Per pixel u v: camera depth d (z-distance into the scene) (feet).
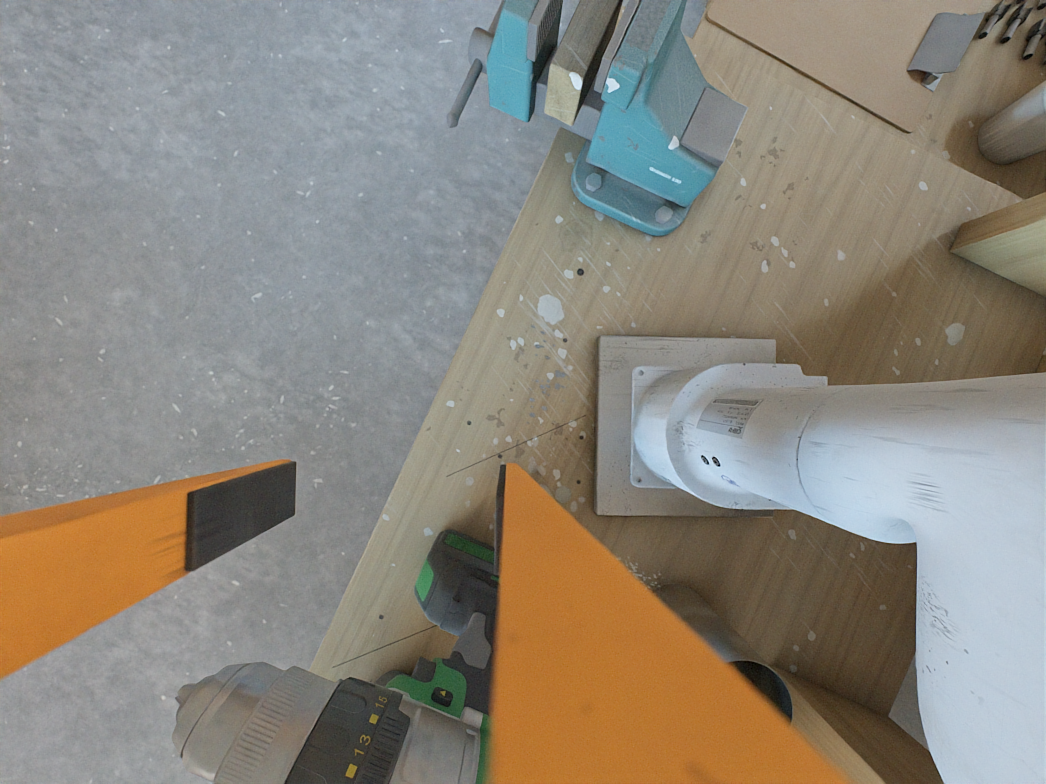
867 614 1.176
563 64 0.827
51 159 3.887
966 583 0.346
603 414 1.117
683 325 1.171
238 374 3.911
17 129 3.882
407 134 3.978
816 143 1.187
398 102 3.979
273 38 3.955
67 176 3.889
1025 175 1.408
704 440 0.813
